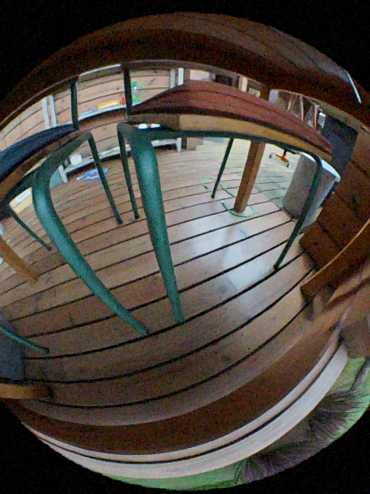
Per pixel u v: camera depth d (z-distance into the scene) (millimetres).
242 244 604
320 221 473
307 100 1354
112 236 604
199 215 699
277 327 398
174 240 601
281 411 102
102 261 527
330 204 397
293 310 430
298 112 3200
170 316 425
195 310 440
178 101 77
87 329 369
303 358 193
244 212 735
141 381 297
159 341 377
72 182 986
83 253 544
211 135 146
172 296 275
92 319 392
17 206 726
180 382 305
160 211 146
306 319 404
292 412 92
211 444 77
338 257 296
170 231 630
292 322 404
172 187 849
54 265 496
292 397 116
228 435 88
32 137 64
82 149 998
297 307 436
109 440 74
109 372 298
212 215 704
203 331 400
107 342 356
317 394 99
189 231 634
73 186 928
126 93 213
